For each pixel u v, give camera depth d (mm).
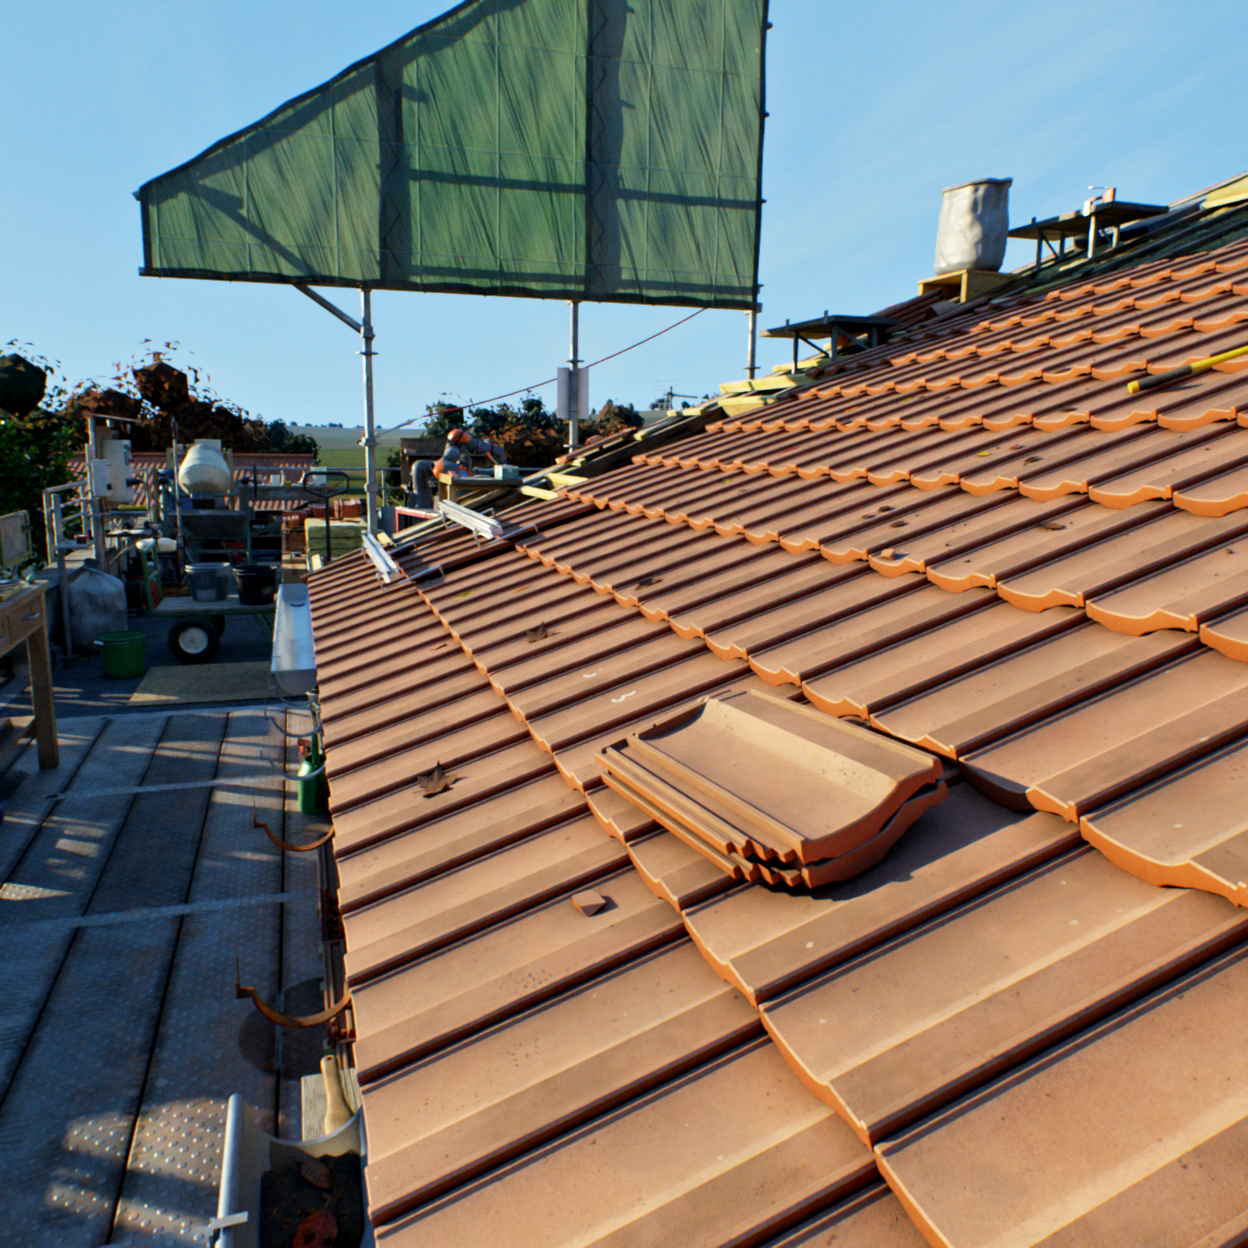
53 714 4554
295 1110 2275
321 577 4508
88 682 6148
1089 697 1235
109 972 2846
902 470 2481
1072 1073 755
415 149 5431
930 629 1601
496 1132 893
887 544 2010
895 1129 745
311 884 3423
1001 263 6097
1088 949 850
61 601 6756
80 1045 2504
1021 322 4052
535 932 1219
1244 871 847
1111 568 1515
